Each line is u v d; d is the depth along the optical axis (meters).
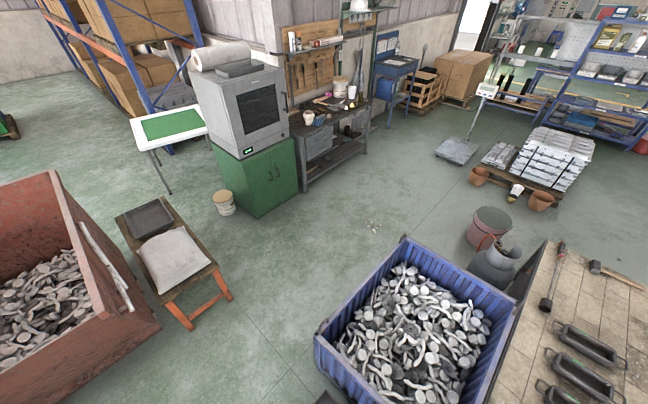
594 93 5.802
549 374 1.334
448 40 5.746
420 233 2.767
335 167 3.691
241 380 1.786
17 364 0.935
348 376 1.442
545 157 3.016
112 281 1.561
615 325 1.515
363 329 1.661
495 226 2.394
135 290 1.982
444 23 5.252
